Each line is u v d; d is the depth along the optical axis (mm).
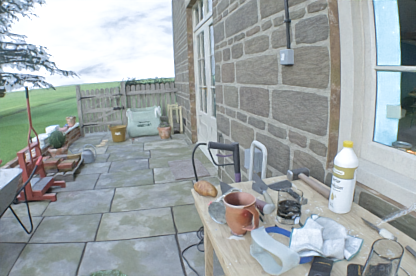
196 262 1607
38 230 1895
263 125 1709
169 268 1548
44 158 3182
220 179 2977
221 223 785
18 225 1931
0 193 1423
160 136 5315
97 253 1673
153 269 1535
